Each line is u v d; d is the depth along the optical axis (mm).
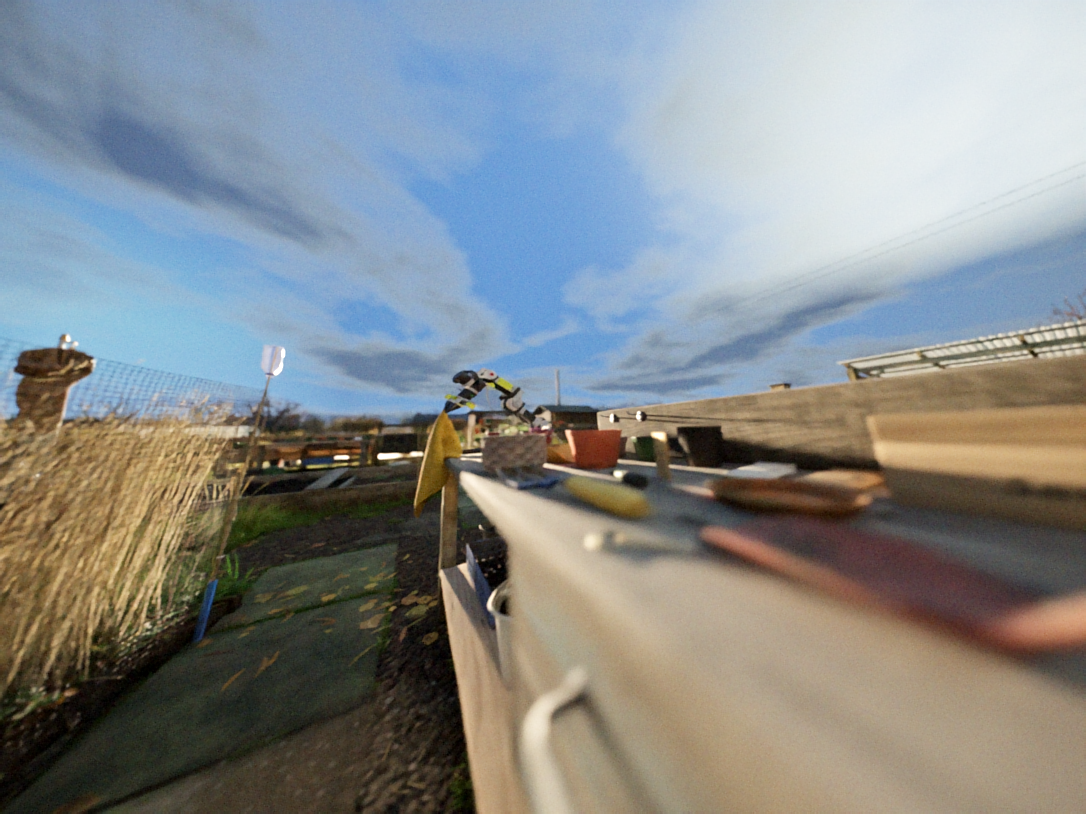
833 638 111
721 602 136
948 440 262
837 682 93
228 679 820
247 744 643
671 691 103
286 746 638
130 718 713
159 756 625
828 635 112
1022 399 321
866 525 228
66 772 600
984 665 98
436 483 875
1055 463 218
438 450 912
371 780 570
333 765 598
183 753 629
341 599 1198
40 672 773
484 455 550
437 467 888
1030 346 3796
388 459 6041
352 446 5805
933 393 377
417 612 1100
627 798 136
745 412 592
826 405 475
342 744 638
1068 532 204
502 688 569
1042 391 311
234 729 678
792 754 73
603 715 156
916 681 91
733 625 121
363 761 603
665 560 179
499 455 532
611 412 1005
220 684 804
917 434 277
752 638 114
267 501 2420
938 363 4916
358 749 627
